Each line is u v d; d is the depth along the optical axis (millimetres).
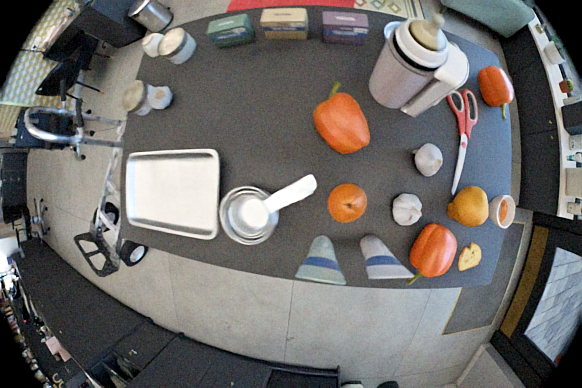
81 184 1452
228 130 357
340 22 256
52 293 996
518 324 780
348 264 351
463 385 983
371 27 300
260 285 1243
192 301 1337
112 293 1516
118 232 1058
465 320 1070
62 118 1232
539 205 698
